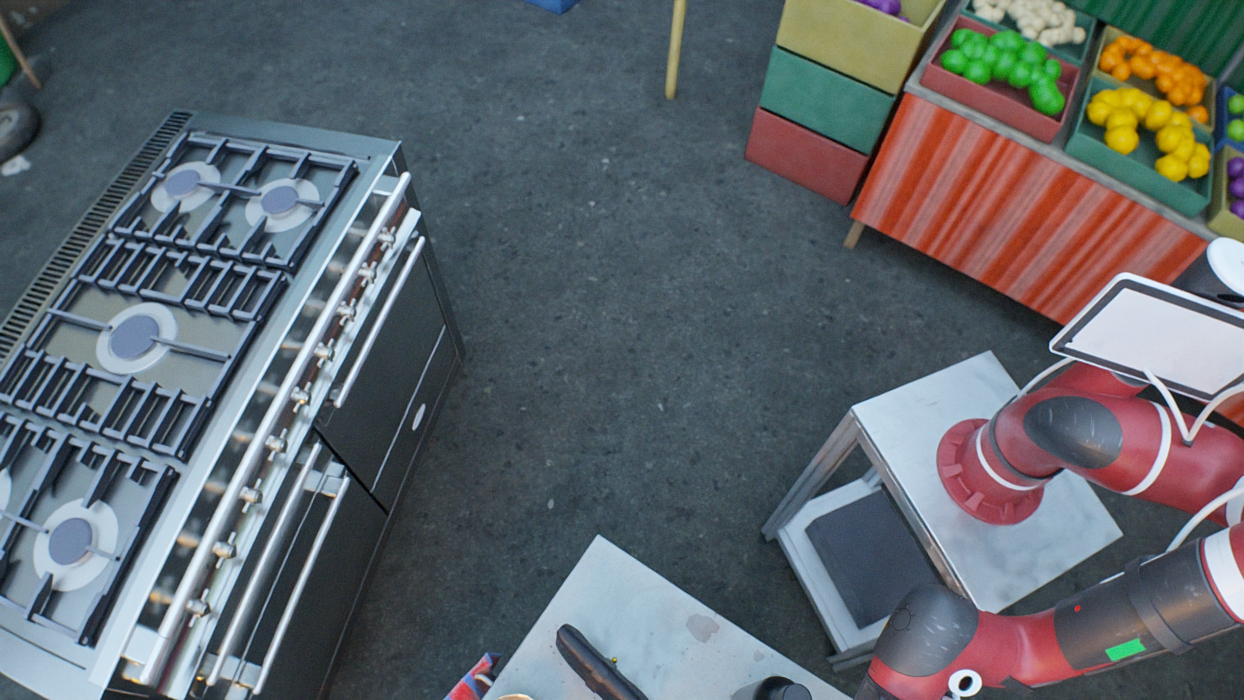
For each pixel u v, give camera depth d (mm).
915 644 684
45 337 1142
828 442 1366
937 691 681
